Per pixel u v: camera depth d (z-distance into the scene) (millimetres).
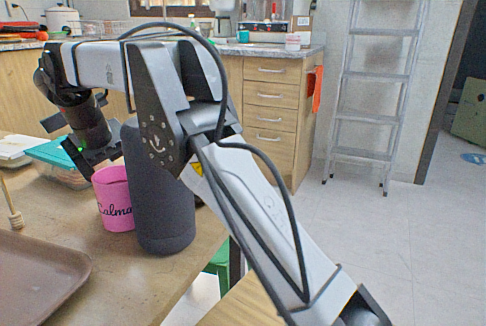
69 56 413
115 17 2734
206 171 259
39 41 2185
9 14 2466
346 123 2314
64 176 695
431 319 1268
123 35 416
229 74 1953
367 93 2177
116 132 591
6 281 448
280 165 2064
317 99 1881
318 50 1990
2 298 421
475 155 2764
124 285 448
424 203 2051
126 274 467
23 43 2037
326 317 273
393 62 2043
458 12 1816
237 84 1959
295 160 2007
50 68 446
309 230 1784
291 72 1799
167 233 477
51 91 510
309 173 2423
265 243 270
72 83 433
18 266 475
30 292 431
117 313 406
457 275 1484
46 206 628
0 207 623
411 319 1267
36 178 733
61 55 423
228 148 323
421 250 1640
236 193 303
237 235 209
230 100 354
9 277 455
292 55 1721
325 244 1676
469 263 1557
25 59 2101
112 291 438
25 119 2172
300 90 1819
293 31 1824
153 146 327
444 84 1969
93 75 404
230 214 220
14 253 499
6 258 490
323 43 2155
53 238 540
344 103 2264
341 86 2226
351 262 1556
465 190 2208
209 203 331
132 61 302
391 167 2038
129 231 559
